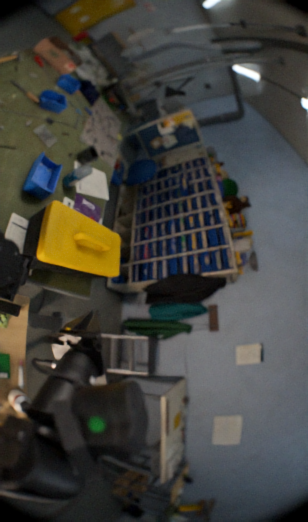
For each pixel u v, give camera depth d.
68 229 0.547
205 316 1.828
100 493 0.648
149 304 2.177
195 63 1.215
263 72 1.405
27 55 0.305
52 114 0.647
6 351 0.384
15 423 0.060
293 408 0.973
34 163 0.577
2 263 0.143
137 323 1.982
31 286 1.199
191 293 1.680
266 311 1.552
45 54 0.401
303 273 1.479
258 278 1.711
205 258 1.635
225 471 0.860
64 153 0.759
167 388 1.672
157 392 1.695
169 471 0.806
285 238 1.698
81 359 0.180
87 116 0.932
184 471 0.911
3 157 0.433
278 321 1.454
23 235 0.540
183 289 1.680
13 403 0.290
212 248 1.649
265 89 1.752
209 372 1.569
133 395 0.117
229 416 1.252
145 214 2.235
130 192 2.579
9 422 0.059
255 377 1.338
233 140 2.582
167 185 2.266
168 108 4.051
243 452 0.943
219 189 1.863
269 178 2.031
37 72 0.448
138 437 0.084
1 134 0.396
